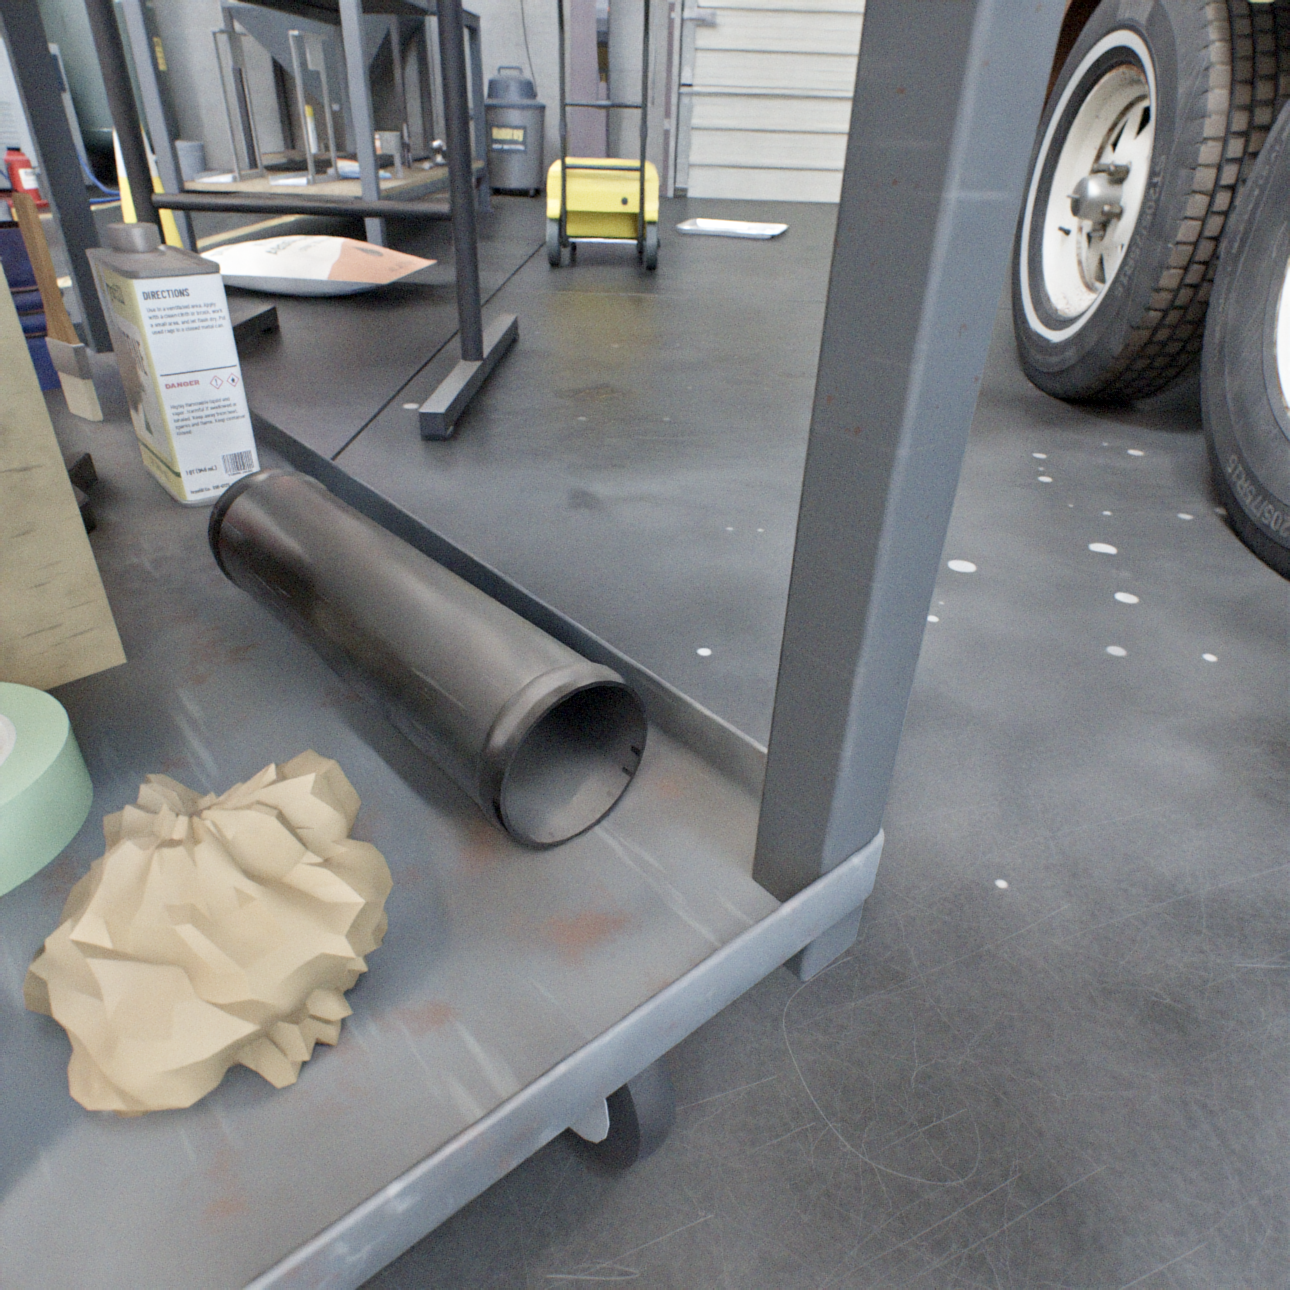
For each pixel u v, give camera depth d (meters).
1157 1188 0.459
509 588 0.520
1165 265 1.388
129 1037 0.236
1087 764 0.761
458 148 1.490
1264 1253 0.434
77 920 0.243
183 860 0.248
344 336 2.030
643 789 0.410
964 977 0.568
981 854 0.664
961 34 0.199
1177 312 1.439
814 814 0.321
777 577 1.048
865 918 0.608
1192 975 0.575
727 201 5.329
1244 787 0.741
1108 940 0.598
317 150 5.161
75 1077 0.253
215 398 0.648
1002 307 2.603
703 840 0.382
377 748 0.429
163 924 0.244
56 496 0.432
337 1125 0.272
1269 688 0.874
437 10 1.400
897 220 0.225
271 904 0.251
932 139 0.212
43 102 0.926
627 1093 0.398
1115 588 1.051
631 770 0.390
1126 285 1.466
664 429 1.517
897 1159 0.468
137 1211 0.249
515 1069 0.289
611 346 2.027
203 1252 0.241
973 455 1.450
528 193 5.373
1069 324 1.685
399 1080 0.285
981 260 0.231
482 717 0.346
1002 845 0.673
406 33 4.925
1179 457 1.474
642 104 2.721
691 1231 0.435
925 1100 0.497
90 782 0.396
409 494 1.232
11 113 4.184
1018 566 1.095
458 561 0.560
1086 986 0.565
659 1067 0.405
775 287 2.776
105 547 0.608
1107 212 1.604
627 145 5.409
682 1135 0.475
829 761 0.307
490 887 0.356
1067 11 1.710
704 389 1.741
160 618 0.528
